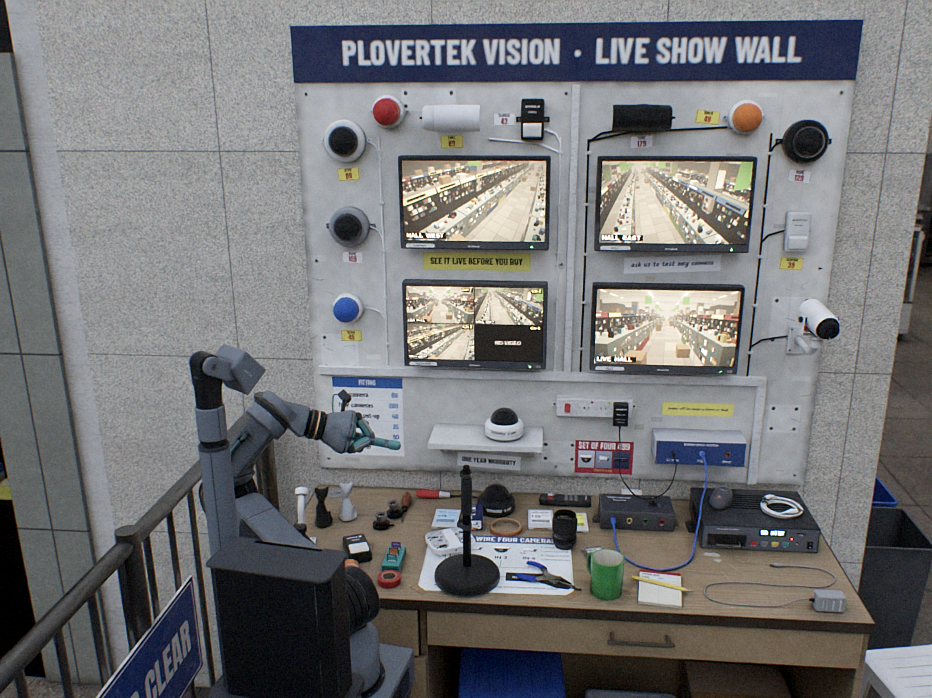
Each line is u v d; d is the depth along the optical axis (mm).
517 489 2521
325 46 2164
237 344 2463
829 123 2111
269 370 2478
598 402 2362
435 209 2199
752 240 2216
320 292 2371
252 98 2243
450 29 2123
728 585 2025
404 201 2200
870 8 2040
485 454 2476
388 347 2402
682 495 2477
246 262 2384
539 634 1972
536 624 1964
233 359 1405
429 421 2460
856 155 2145
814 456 2401
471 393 2421
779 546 2169
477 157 2149
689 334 2237
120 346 2500
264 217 2339
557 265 2280
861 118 2117
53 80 2278
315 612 1296
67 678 1485
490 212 2188
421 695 2054
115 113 2289
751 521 2186
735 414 2366
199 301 2433
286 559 1336
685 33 2075
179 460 2599
